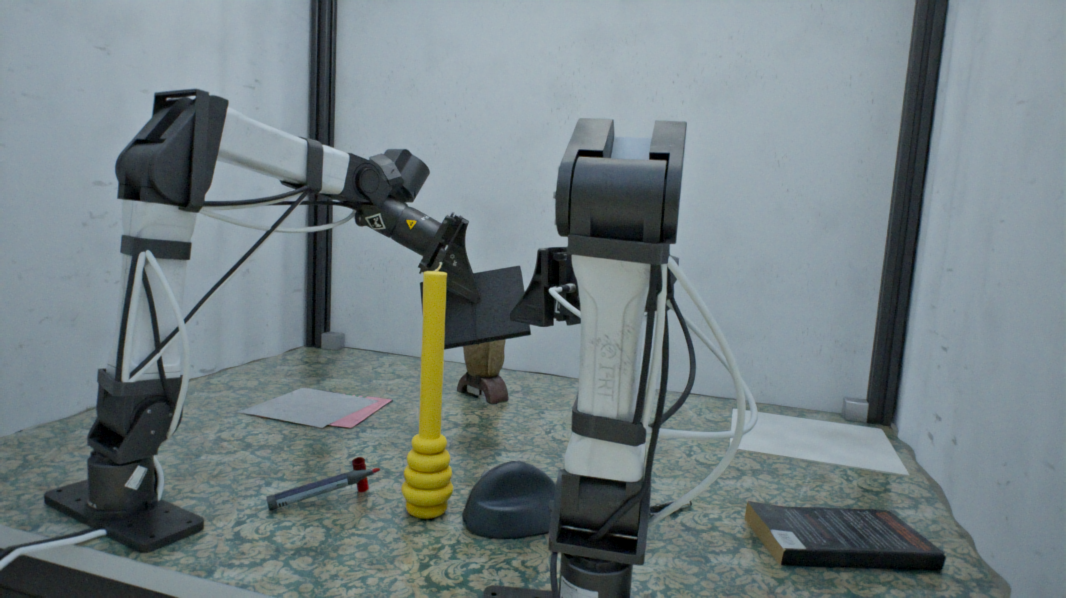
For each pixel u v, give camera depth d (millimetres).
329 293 1624
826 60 1270
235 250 1382
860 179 1274
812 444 1125
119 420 723
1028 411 711
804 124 1292
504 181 1482
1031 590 650
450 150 1510
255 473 891
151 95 1152
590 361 547
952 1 1149
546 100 1433
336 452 979
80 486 801
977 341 871
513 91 1455
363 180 920
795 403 1348
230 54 1322
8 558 640
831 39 1264
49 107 991
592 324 538
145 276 713
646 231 501
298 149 854
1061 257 674
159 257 728
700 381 1402
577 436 571
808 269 1316
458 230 974
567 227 519
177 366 759
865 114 1259
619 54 1380
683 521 825
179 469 890
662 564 722
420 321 1575
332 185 891
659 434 562
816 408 1337
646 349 519
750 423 626
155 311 724
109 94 1083
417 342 1583
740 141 1330
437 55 1496
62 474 854
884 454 1097
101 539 707
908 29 1228
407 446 1018
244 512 783
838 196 1286
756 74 1310
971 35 1037
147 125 766
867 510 839
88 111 1052
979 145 943
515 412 1212
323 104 1540
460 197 1514
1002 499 745
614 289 523
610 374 545
